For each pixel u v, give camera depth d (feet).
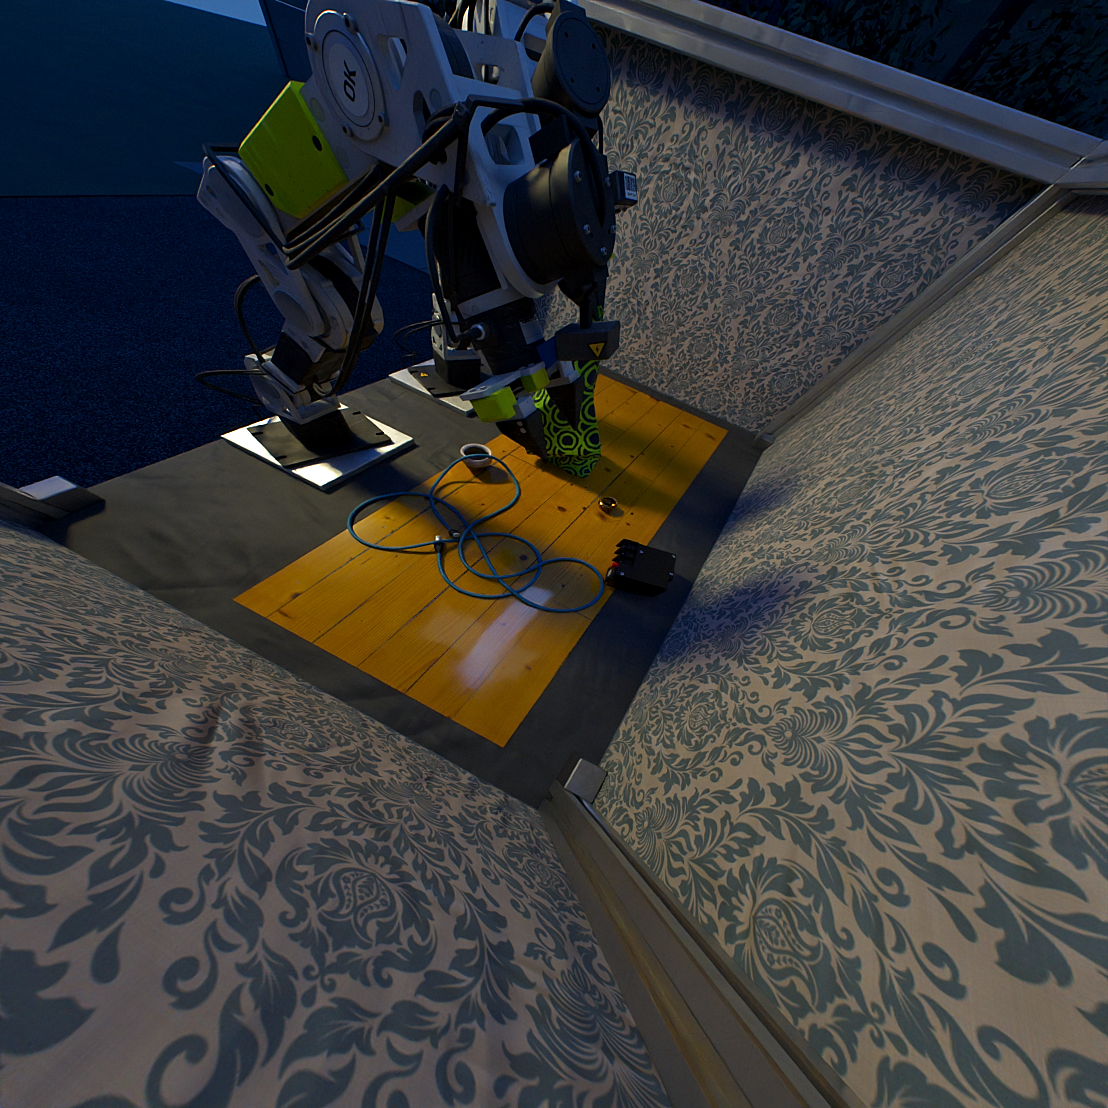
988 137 1.366
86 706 0.491
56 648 0.596
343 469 1.738
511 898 0.574
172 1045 0.220
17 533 1.152
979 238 1.618
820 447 1.754
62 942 0.240
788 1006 0.423
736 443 2.782
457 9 0.796
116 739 0.458
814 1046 0.384
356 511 1.659
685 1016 0.426
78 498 1.372
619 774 1.112
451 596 1.523
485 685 1.344
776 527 1.490
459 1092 0.274
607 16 1.505
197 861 0.350
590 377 1.521
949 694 0.518
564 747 1.283
